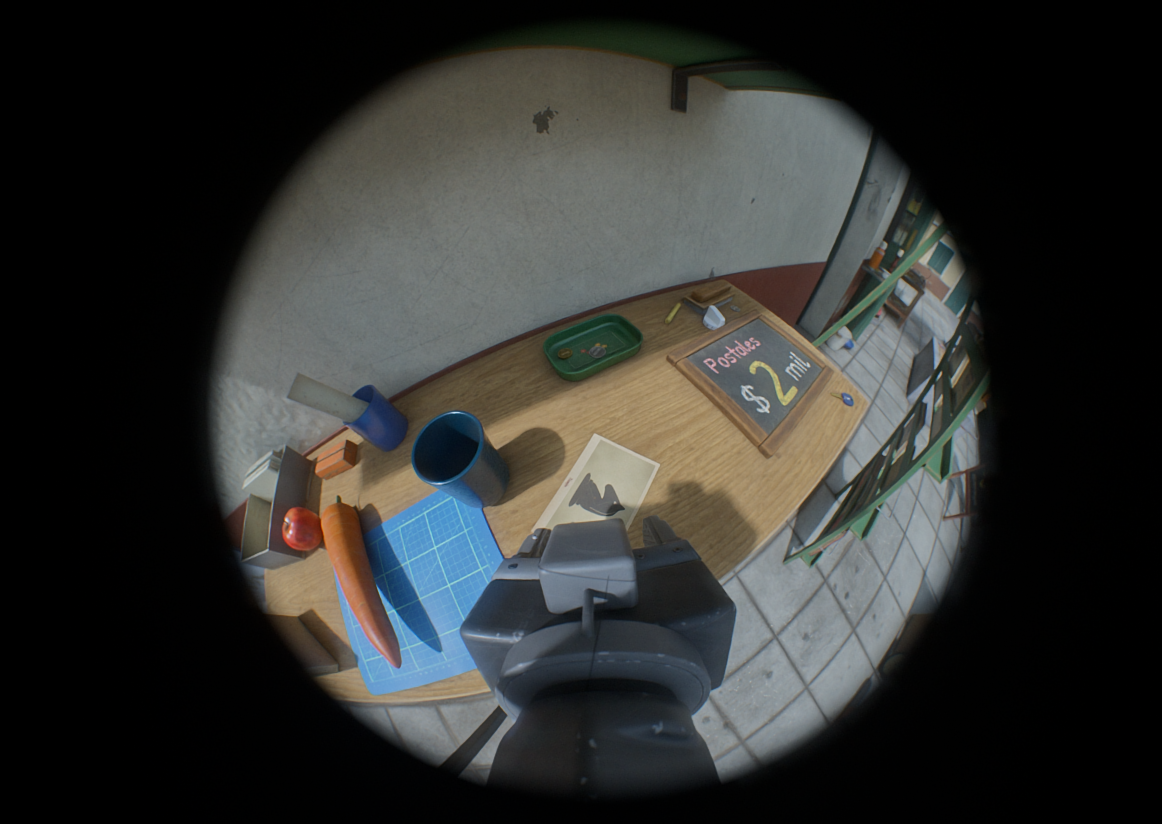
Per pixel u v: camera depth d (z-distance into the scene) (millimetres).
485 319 369
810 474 260
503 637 54
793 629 644
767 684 515
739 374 353
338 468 274
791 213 458
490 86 114
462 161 178
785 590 763
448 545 233
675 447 300
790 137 256
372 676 116
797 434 296
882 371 1498
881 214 688
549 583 65
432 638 167
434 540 235
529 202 260
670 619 57
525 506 265
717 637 54
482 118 145
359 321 245
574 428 322
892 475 410
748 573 843
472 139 161
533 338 433
